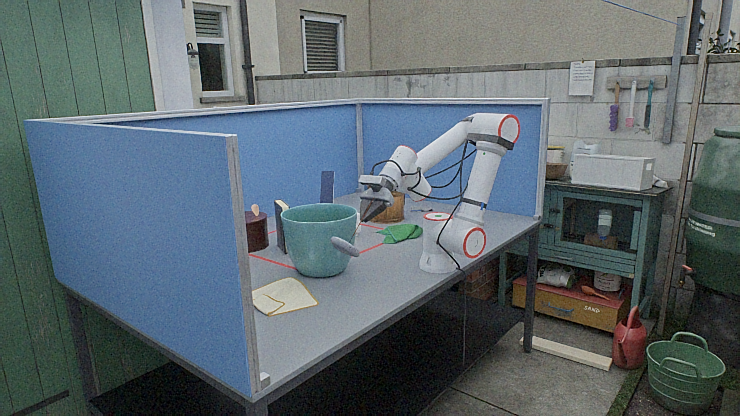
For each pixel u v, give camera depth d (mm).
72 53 2016
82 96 2067
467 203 1776
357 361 2312
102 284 1636
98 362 2275
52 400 2141
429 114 2898
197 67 4687
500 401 2359
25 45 1889
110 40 2121
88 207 1570
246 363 1148
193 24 4595
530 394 2405
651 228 2733
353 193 3300
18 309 1995
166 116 2193
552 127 3312
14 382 2020
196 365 1330
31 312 2033
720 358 2536
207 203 1107
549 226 2960
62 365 2155
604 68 3030
